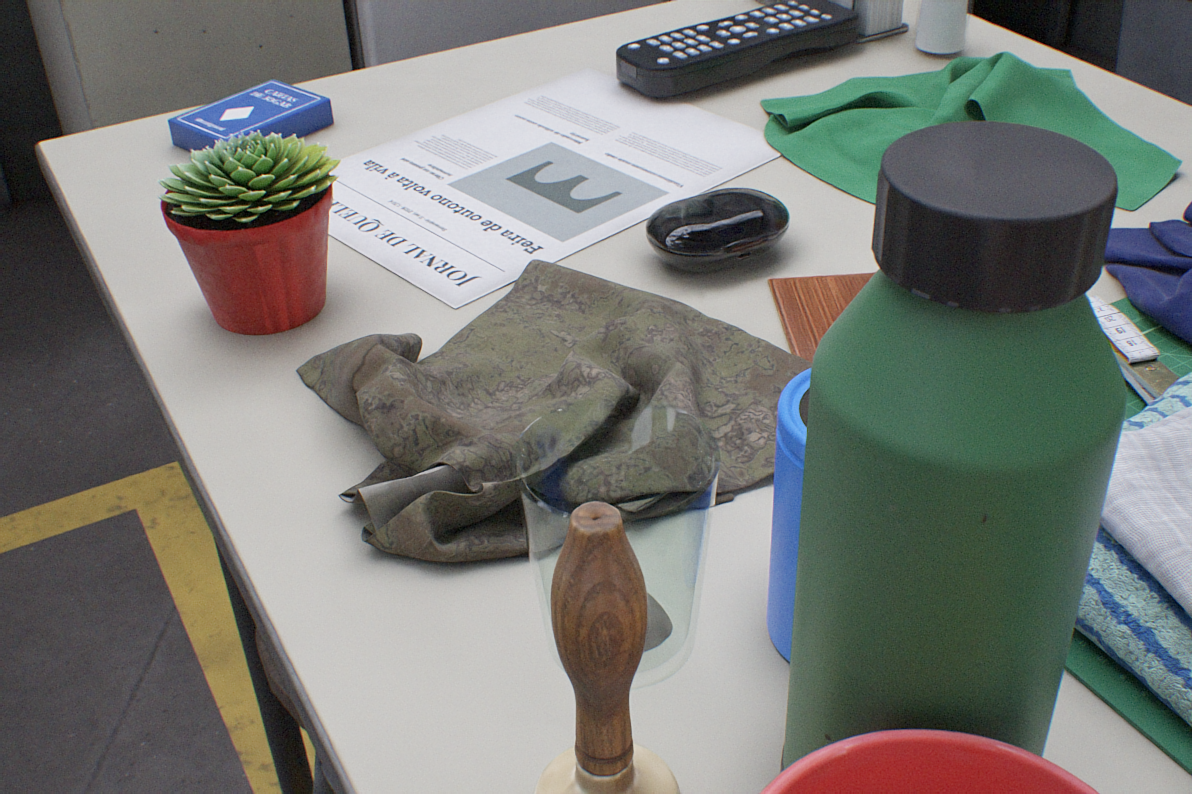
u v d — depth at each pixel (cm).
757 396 63.9
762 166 86.2
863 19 103.3
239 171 66.4
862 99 89.4
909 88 94.1
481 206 82.5
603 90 97.2
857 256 76.1
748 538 56.5
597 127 91.8
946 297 30.4
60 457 187.1
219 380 67.9
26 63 243.9
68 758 142.4
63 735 145.1
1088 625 49.4
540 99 96.2
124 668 153.1
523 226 80.1
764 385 64.4
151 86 201.4
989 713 36.1
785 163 86.4
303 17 207.5
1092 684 48.8
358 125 94.0
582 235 78.9
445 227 80.4
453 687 50.1
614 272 75.5
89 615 160.6
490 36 220.3
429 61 103.8
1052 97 87.8
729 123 91.6
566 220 80.6
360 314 72.7
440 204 83.0
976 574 33.1
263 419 64.9
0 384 203.1
